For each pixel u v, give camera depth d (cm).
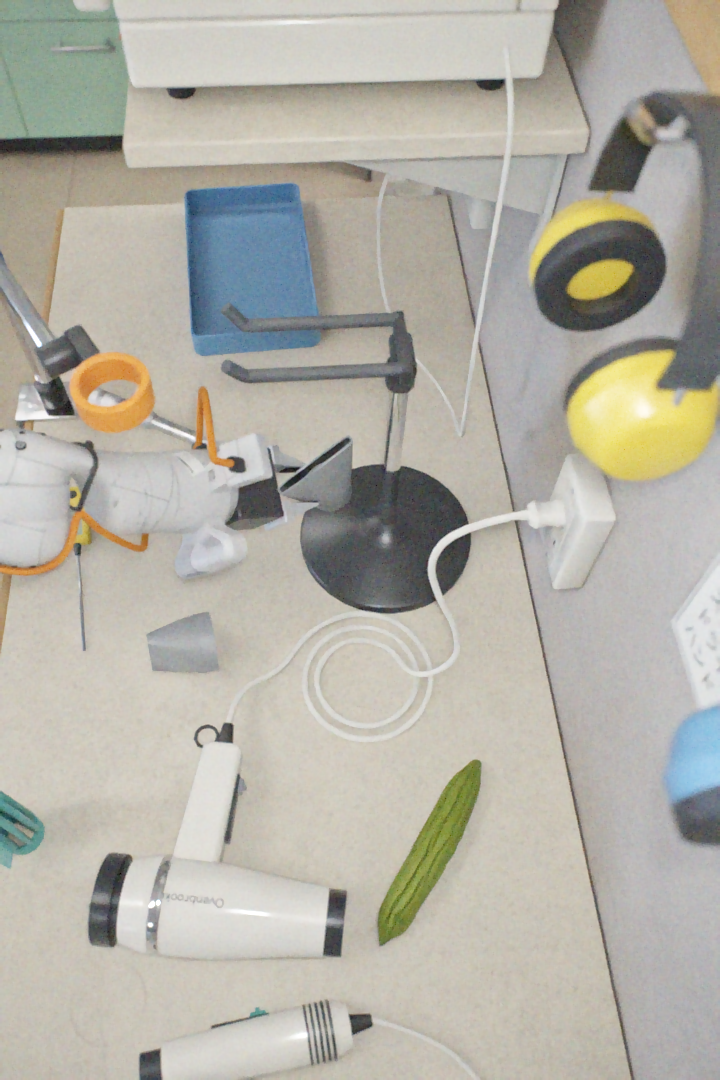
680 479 57.8
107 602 95.9
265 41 65.3
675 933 63.1
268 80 67.9
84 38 231.7
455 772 86.8
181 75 67.0
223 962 77.4
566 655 86.1
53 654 92.5
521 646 94.2
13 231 245.3
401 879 78.4
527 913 80.1
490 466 106.7
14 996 75.7
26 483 63.0
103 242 126.4
